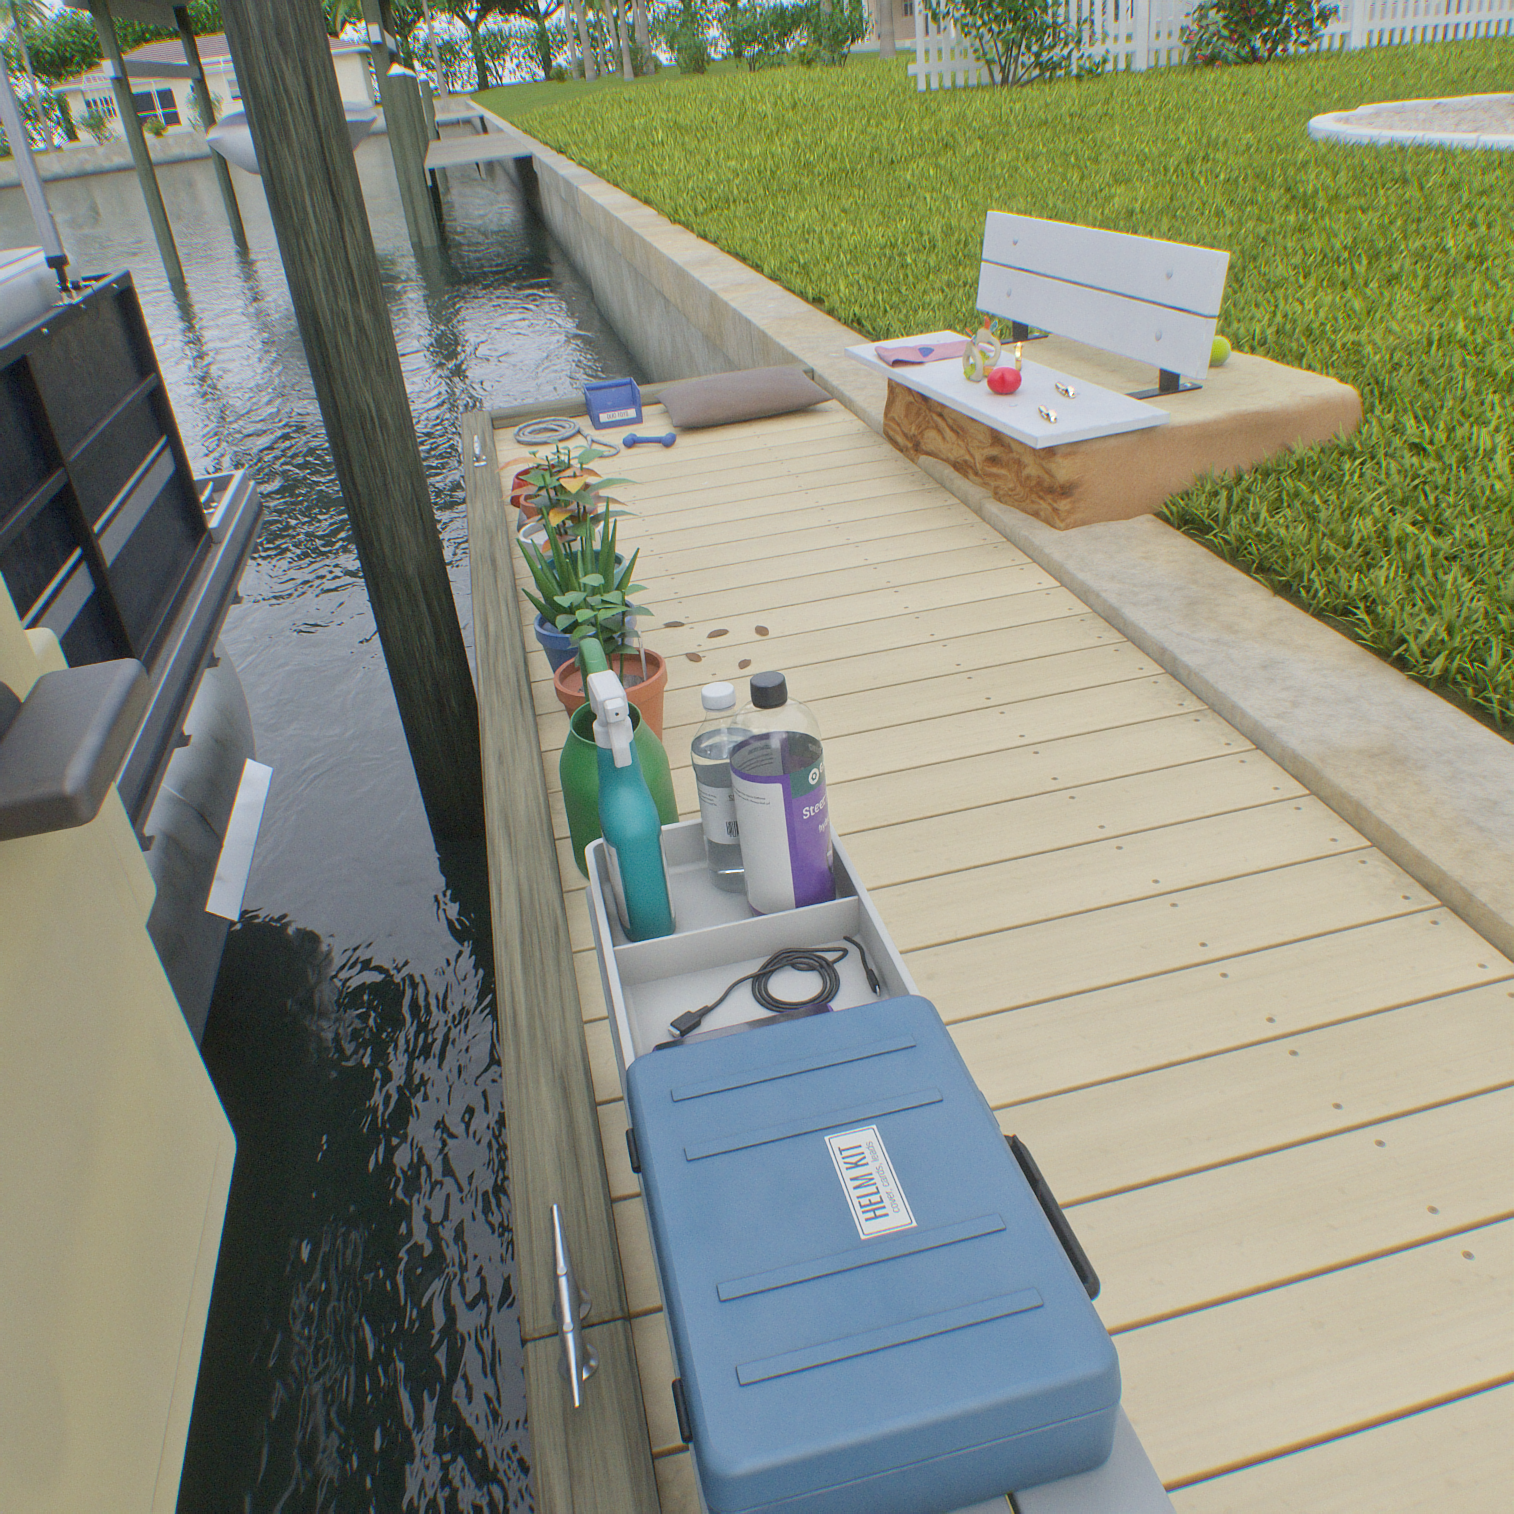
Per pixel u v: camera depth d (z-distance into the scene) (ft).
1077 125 23.857
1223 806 5.594
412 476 10.374
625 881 3.682
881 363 9.976
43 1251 0.630
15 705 0.679
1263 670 6.392
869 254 17.585
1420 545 6.968
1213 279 8.036
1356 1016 4.393
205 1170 0.890
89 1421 0.638
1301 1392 3.216
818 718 6.684
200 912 8.322
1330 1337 3.341
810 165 27.271
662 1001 3.568
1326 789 5.523
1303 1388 3.225
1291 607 7.011
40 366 7.322
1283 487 7.990
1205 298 8.130
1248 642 6.684
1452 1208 3.650
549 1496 3.031
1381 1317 3.374
